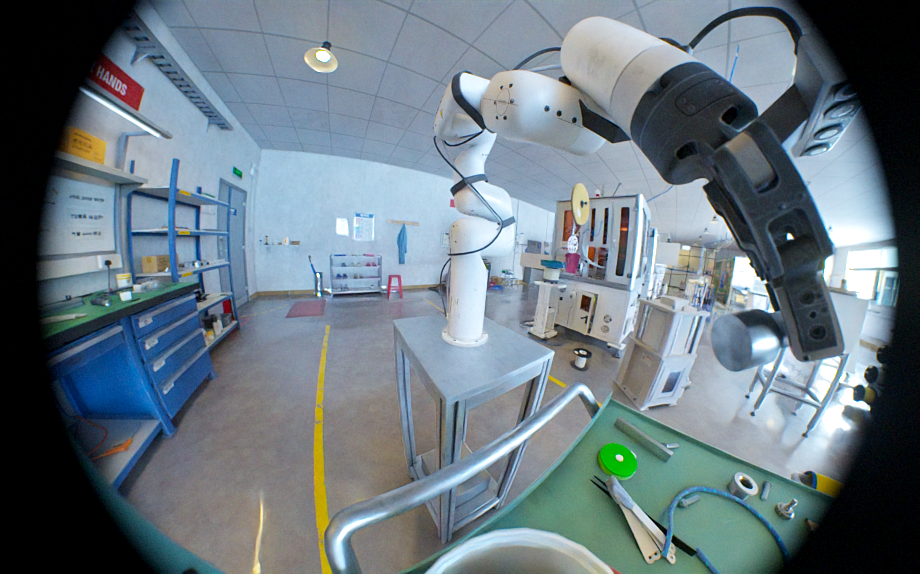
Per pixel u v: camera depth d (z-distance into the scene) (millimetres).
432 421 1095
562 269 2643
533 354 436
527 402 478
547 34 935
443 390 300
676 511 77
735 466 84
